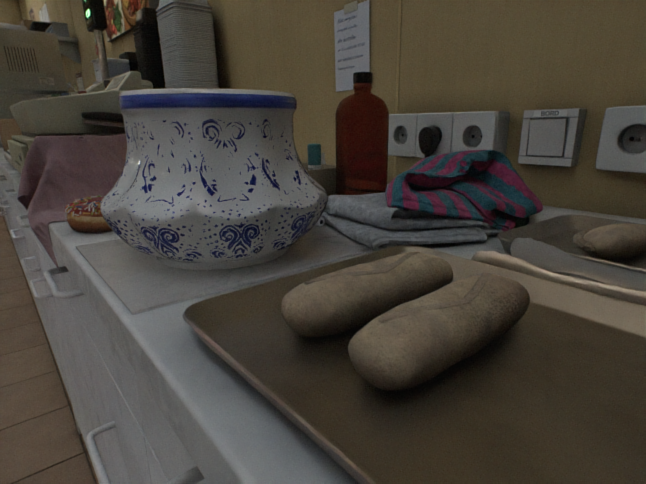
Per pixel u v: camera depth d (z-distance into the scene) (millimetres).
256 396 227
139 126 377
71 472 1338
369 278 287
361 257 392
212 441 200
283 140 415
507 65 720
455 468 175
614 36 599
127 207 369
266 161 393
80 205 556
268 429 202
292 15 1141
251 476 176
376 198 600
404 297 299
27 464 1374
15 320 2370
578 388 226
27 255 1952
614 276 354
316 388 228
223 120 369
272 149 403
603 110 625
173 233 361
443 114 782
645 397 219
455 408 211
